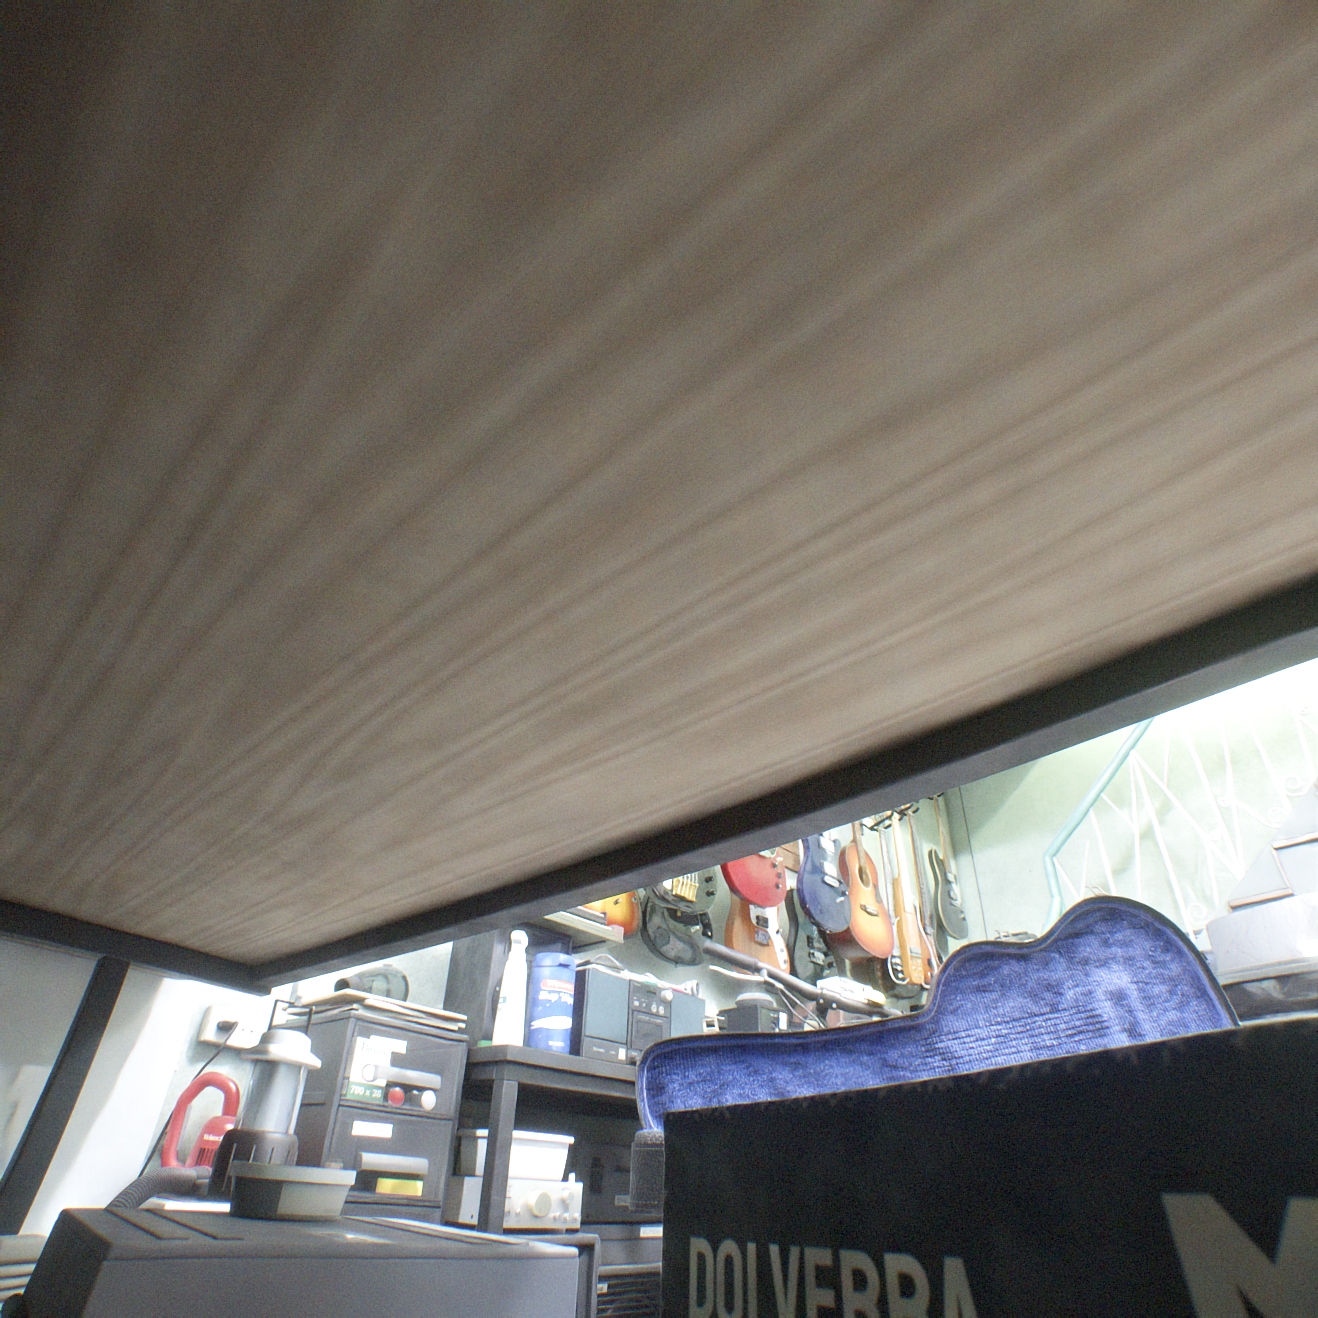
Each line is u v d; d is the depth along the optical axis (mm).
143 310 259
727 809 571
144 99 205
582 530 347
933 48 191
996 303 251
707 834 572
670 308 259
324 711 479
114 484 327
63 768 566
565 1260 417
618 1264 1566
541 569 368
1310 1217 86
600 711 468
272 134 213
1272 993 1672
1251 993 1700
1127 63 191
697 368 278
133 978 1175
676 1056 1219
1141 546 340
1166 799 3925
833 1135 149
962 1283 116
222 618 405
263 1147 881
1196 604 371
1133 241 229
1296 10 181
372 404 293
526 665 432
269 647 425
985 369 272
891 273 245
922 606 381
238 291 254
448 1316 368
